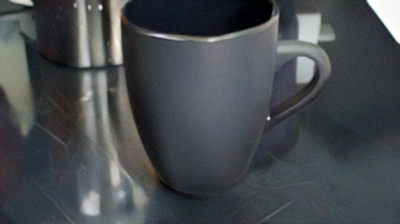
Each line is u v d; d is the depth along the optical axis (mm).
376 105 496
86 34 541
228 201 399
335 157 437
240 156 383
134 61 359
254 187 410
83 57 551
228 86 350
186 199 401
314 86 386
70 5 531
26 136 465
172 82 349
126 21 355
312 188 408
